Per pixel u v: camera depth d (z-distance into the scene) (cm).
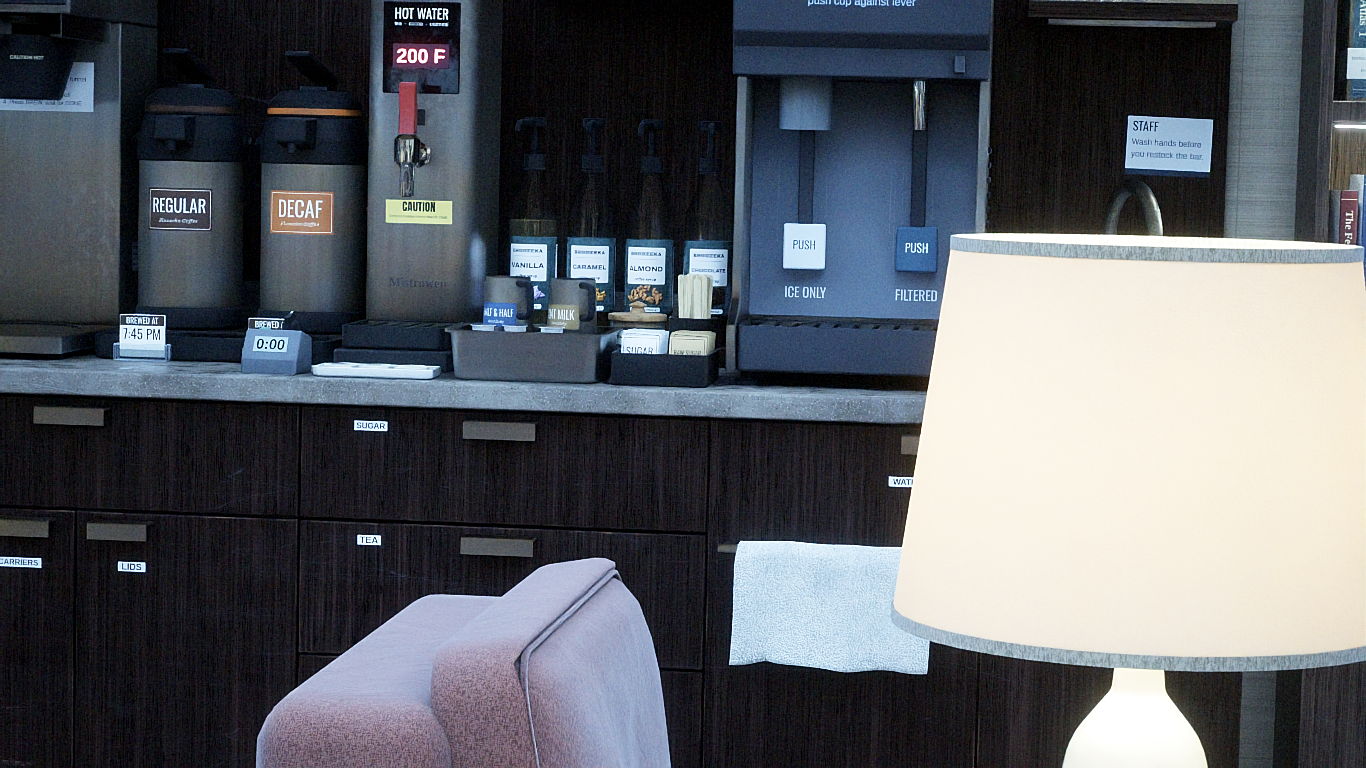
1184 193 442.8
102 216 437.6
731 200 450.8
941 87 408.5
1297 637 158.7
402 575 395.7
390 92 423.4
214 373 396.8
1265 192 443.6
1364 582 162.5
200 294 432.3
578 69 451.9
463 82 422.5
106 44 435.5
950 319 167.8
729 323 396.2
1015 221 446.1
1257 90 442.5
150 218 432.7
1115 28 442.1
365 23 455.2
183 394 395.2
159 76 459.6
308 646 398.0
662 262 431.9
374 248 426.1
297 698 216.4
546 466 392.3
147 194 433.0
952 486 164.8
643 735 251.4
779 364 395.6
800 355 395.2
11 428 400.4
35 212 438.7
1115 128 443.2
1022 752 387.9
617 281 453.8
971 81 397.3
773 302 413.5
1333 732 412.9
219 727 400.3
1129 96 442.6
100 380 396.4
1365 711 413.0
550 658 222.1
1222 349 158.1
